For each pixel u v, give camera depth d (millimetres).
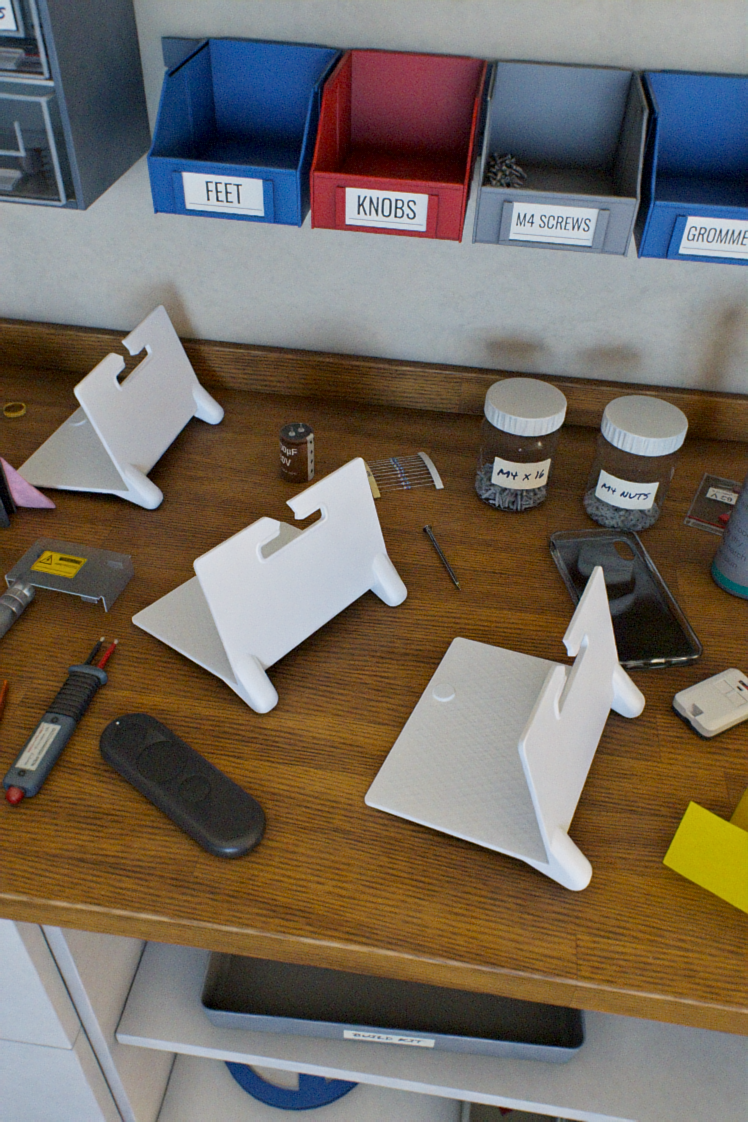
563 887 508
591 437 859
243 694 587
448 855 520
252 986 741
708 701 598
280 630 601
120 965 708
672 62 678
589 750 544
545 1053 689
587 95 686
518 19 673
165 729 564
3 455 799
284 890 500
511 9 670
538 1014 734
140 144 743
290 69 702
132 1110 795
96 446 798
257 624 585
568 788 511
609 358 840
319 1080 902
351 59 691
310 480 790
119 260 843
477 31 682
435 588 691
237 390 899
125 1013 725
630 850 528
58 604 662
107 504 753
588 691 539
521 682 608
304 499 597
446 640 649
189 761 546
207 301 858
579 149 712
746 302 788
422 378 862
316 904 495
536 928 490
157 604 660
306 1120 886
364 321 849
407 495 779
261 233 807
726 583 694
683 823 494
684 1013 473
